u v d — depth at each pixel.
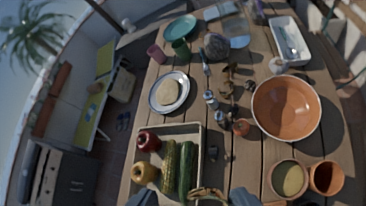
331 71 0.435
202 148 0.411
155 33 1.474
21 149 1.330
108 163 1.740
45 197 1.026
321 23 0.667
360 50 0.456
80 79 2.173
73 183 1.325
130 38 1.654
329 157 0.214
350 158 0.176
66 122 1.929
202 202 0.363
